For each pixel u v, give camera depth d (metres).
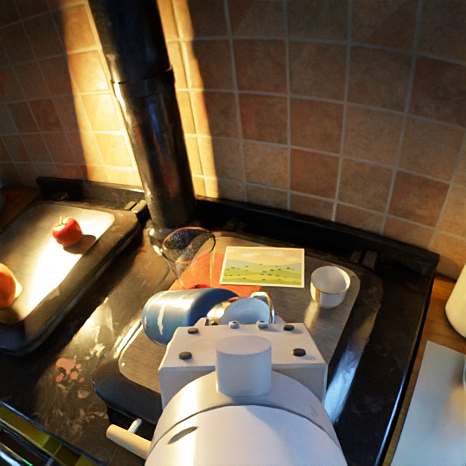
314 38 0.450
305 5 0.411
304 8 0.416
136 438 0.549
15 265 0.821
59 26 0.601
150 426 0.591
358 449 0.538
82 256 0.788
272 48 0.495
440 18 0.333
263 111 0.603
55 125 0.861
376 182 0.607
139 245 0.853
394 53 0.410
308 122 0.580
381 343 0.619
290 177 0.696
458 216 0.564
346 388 0.546
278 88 0.552
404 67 0.420
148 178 0.695
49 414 0.662
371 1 0.363
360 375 0.596
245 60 0.534
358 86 0.482
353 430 0.553
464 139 0.456
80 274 0.770
